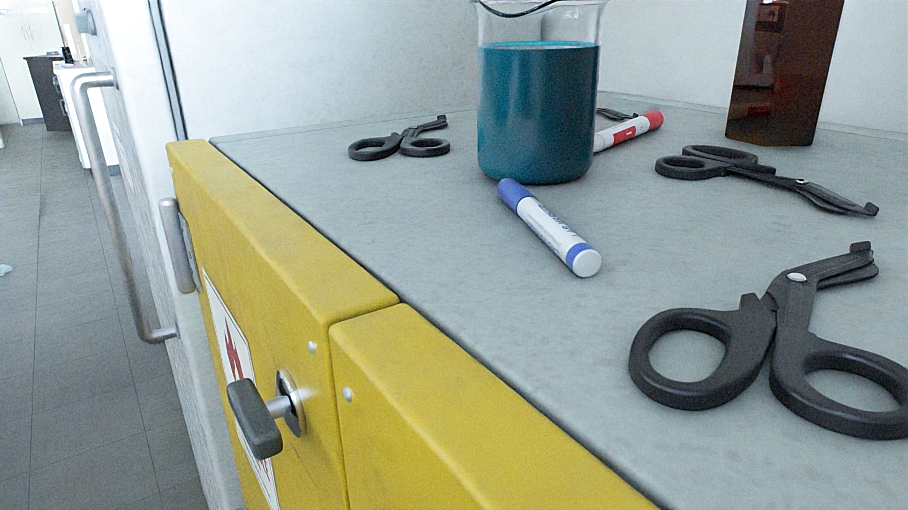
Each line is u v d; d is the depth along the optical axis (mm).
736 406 196
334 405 276
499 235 343
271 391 406
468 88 919
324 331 260
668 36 789
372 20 801
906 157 486
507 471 171
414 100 875
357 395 237
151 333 821
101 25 706
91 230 3849
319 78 787
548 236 314
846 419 179
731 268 295
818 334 236
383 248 328
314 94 791
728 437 182
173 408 2118
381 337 241
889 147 519
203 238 517
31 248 3578
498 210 384
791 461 172
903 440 179
